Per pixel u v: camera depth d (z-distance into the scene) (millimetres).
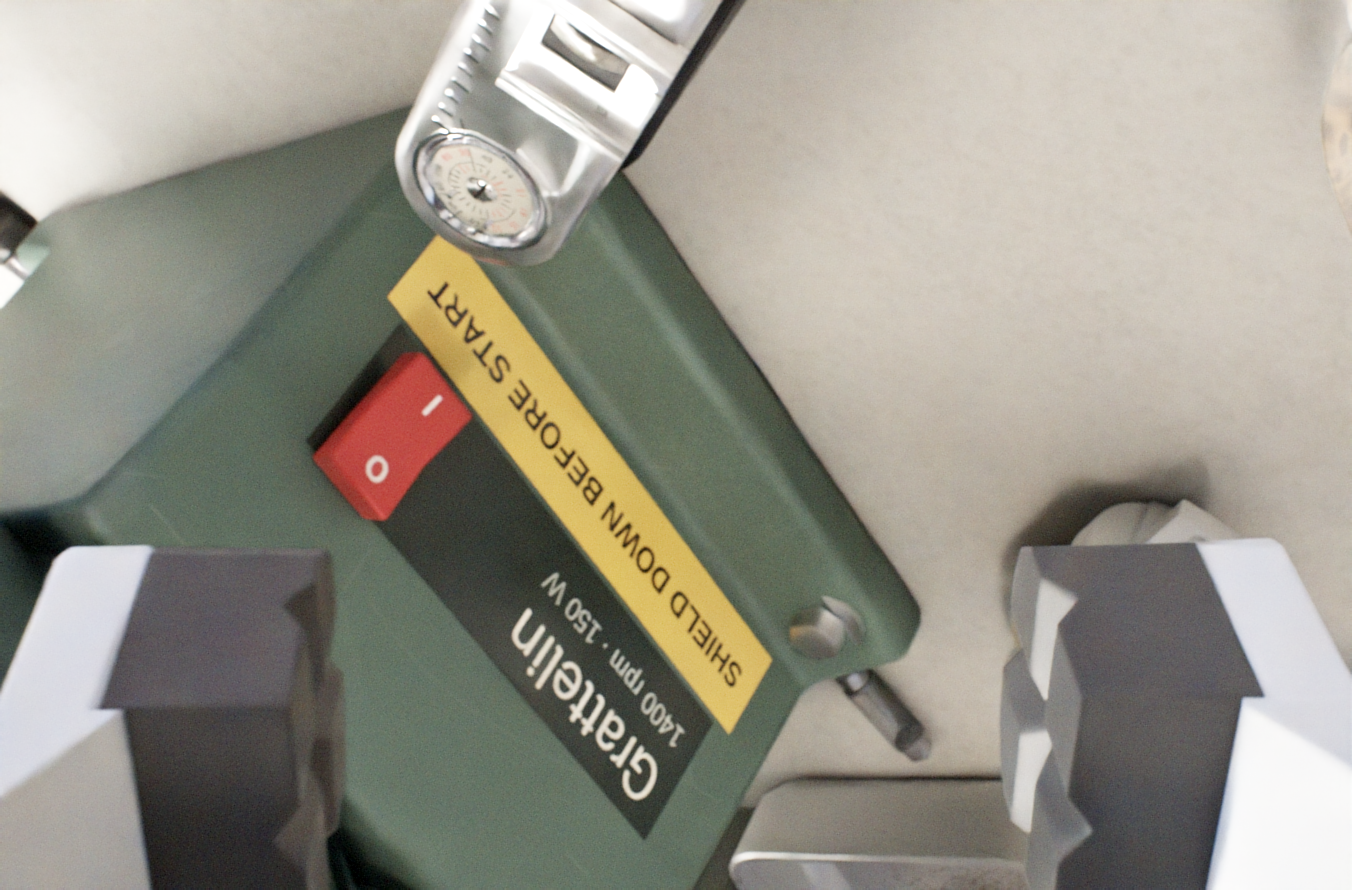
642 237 383
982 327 375
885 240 369
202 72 413
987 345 378
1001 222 355
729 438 403
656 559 412
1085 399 377
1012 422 389
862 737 489
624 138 268
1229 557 117
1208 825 110
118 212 439
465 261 380
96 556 115
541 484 391
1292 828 104
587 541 399
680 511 418
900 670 463
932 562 430
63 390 373
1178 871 112
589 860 398
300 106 408
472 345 380
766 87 355
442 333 375
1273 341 349
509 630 383
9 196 473
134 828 106
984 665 448
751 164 369
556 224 287
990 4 323
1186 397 366
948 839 466
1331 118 286
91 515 329
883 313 383
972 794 473
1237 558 117
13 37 430
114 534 331
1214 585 114
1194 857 111
